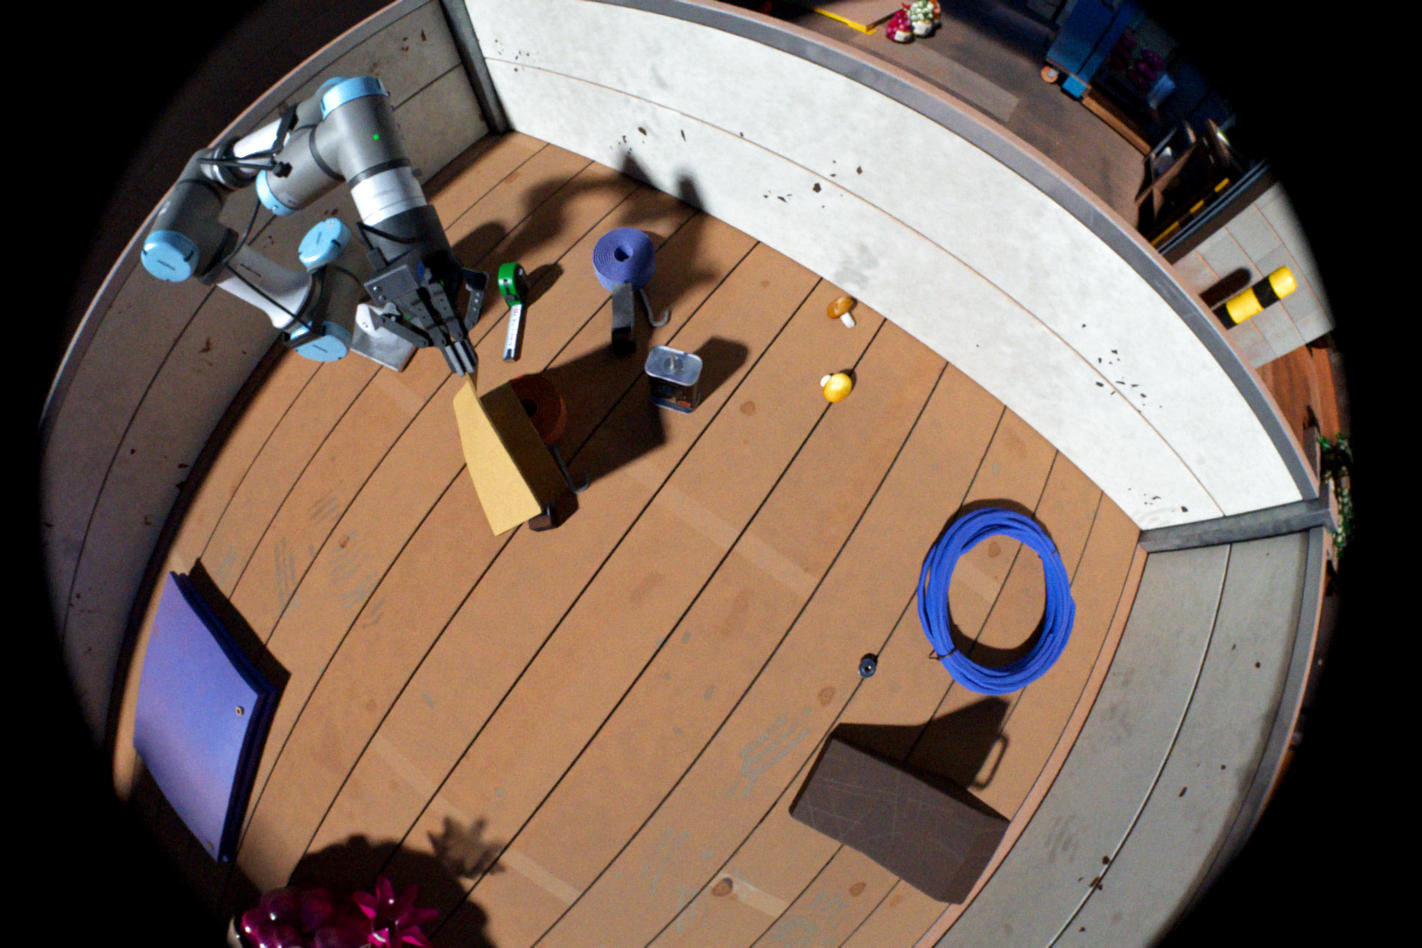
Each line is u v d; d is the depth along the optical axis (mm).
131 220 656
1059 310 456
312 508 600
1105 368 465
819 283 711
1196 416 392
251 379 649
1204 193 1198
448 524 603
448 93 636
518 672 562
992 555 615
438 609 576
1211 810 244
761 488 628
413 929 379
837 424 653
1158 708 428
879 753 534
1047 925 337
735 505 621
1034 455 654
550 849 505
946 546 607
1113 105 2248
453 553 594
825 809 500
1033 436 662
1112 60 2199
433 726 538
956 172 403
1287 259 727
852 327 692
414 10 442
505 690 555
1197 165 1757
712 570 601
